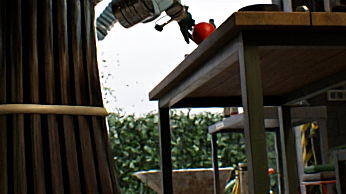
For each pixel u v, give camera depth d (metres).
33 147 1.671
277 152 4.215
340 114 5.466
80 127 1.754
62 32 1.788
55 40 1.796
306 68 2.112
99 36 2.176
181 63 2.072
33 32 1.743
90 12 1.865
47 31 1.764
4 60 1.703
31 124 1.682
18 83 1.693
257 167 1.493
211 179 5.911
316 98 5.457
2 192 1.624
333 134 5.409
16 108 1.669
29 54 1.723
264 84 2.387
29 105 1.684
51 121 1.712
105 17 2.189
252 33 1.571
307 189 2.949
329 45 1.606
